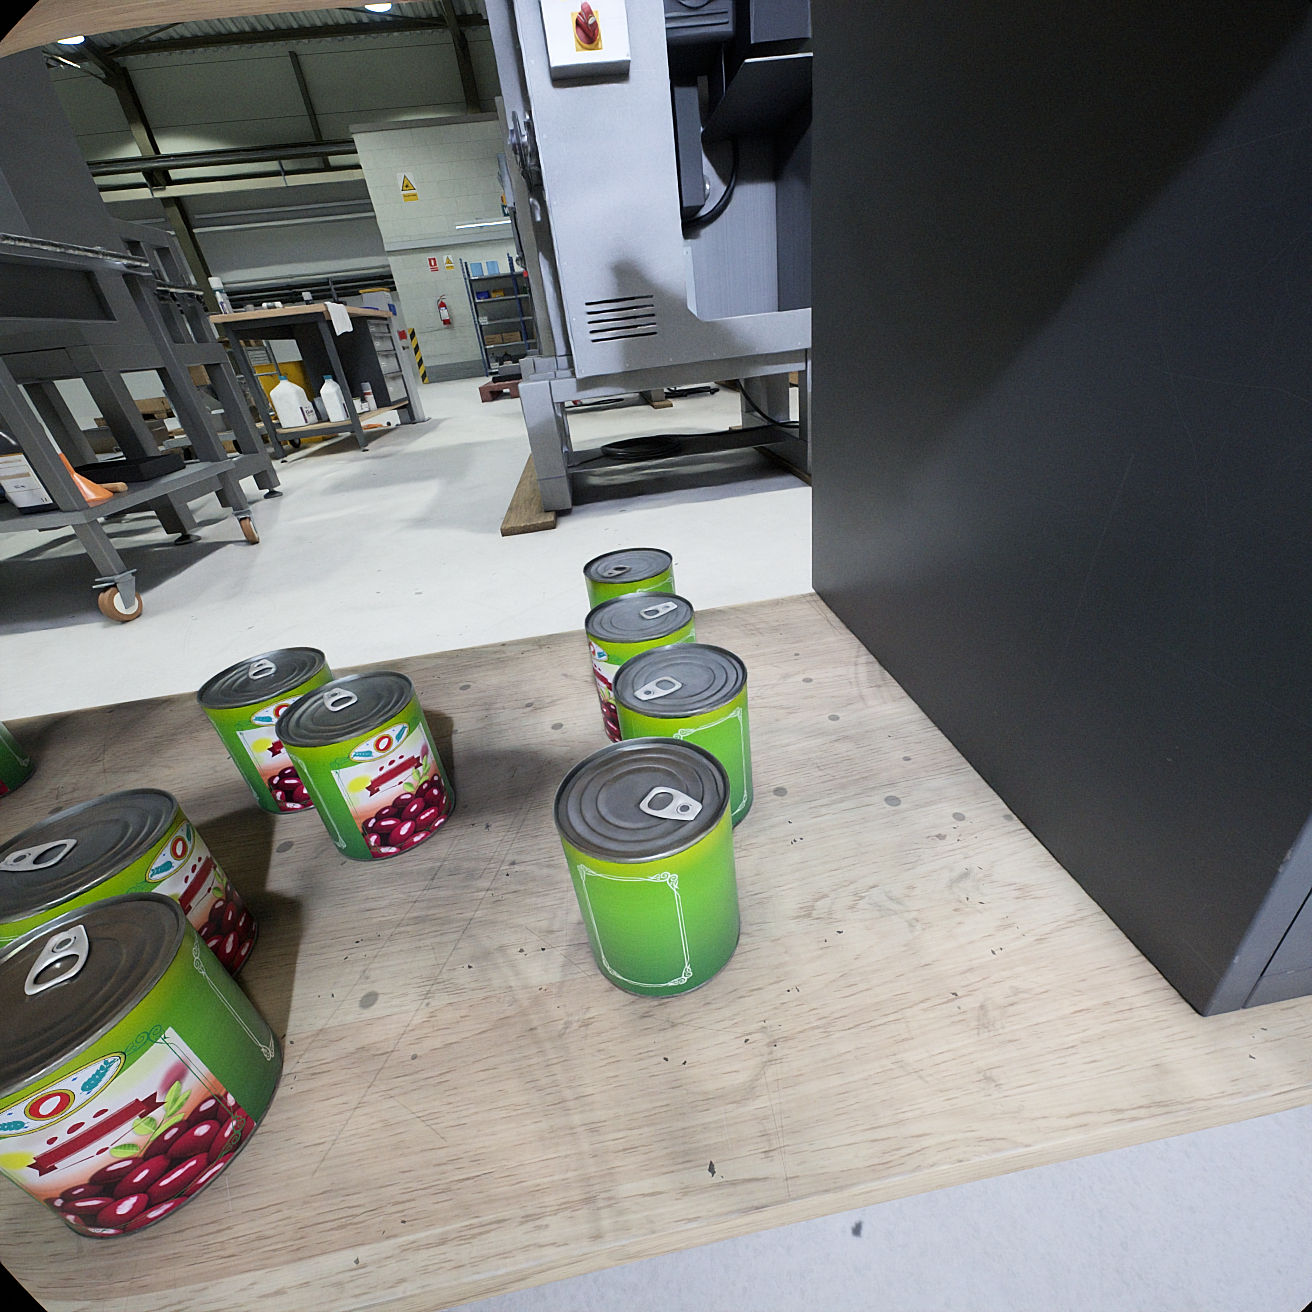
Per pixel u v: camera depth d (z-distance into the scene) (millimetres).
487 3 2019
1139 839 338
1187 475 277
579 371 1816
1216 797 289
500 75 2102
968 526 453
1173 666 300
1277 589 248
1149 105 270
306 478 3513
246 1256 276
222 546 2309
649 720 418
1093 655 350
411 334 12030
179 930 293
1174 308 272
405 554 1947
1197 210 256
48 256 1569
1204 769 292
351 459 3994
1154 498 296
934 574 514
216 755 644
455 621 1424
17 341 2042
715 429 3410
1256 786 269
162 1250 281
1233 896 288
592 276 1707
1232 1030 312
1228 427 257
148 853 351
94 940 298
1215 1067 299
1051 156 325
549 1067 332
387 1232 278
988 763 477
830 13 539
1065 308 331
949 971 354
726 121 1983
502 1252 267
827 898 408
